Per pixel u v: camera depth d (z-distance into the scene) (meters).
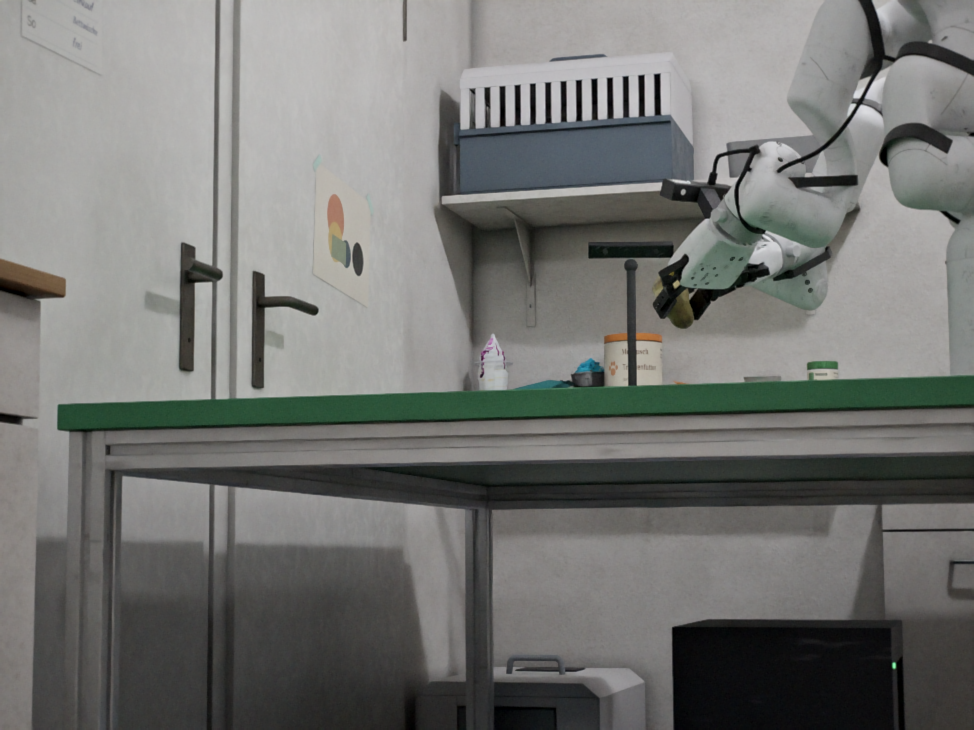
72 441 2.012
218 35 2.829
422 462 1.896
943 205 2.202
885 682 2.767
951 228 3.974
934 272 3.974
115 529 2.019
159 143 2.568
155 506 2.516
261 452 1.948
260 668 2.861
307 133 3.147
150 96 2.545
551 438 1.870
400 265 3.634
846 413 1.779
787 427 1.794
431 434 1.896
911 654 3.489
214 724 2.717
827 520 3.982
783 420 1.796
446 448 1.890
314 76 3.190
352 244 3.354
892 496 3.330
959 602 3.475
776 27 4.130
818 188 2.813
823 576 3.972
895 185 2.213
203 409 1.961
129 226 2.467
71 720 1.977
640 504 3.459
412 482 3.084
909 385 1.755
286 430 1.942
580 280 4.196
